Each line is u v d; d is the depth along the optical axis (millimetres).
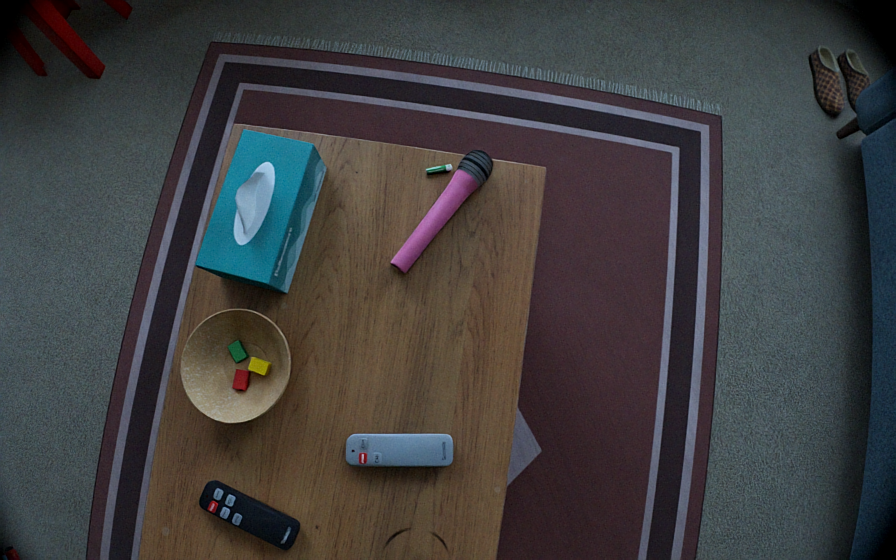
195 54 1307
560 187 1235
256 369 670
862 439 1127
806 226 1234
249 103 1270
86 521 1070
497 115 1271
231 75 1287
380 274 718
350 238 728
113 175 1236
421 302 711
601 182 1239
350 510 656
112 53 1310
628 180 1242
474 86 1286
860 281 1208
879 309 1032
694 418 1132
